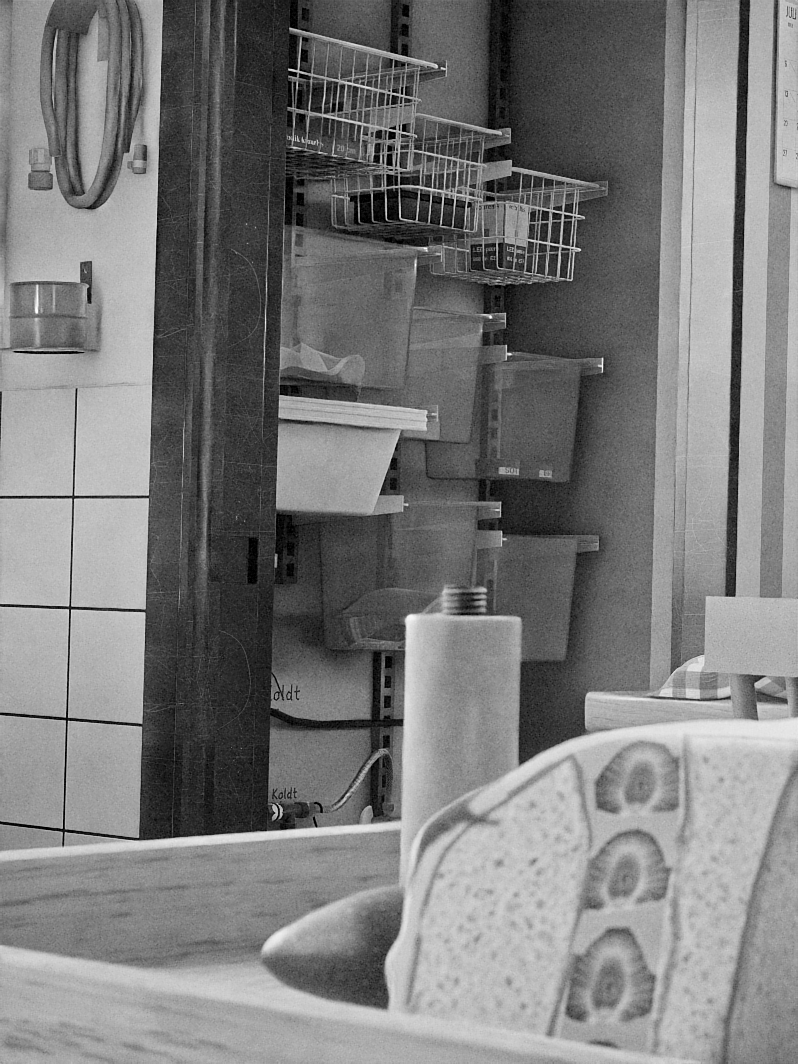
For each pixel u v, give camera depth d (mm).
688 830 463
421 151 4059
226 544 3500
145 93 3636
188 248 3546
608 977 445
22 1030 464
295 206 4154
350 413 3815
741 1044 434
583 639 4405
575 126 4452
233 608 3511
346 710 4275
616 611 4362
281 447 3756
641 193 4357
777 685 2634
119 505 3631
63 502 3707
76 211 3721
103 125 3690
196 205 3534
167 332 3566
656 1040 435
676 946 446
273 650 4149
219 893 686
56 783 3697
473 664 575
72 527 3694
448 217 4148
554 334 4466
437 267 4435
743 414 2979
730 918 446
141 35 3619
